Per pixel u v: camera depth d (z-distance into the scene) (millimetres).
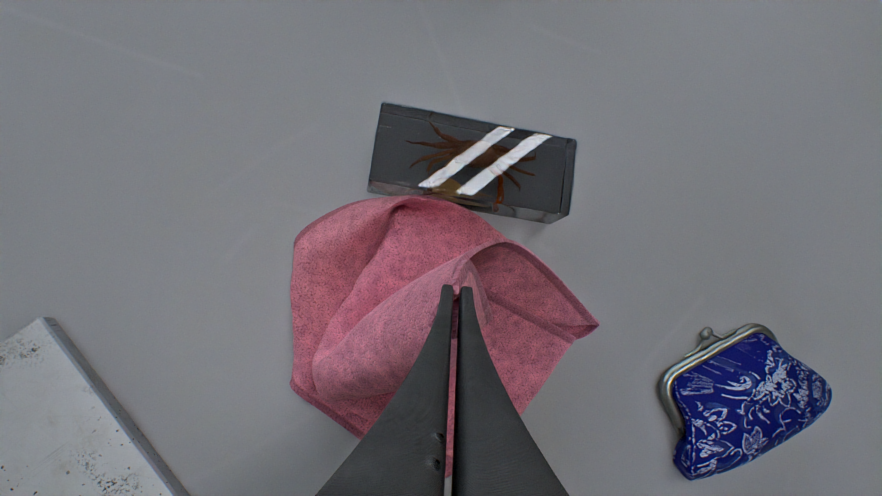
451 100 348
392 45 346
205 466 296
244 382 305
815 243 377
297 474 303
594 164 358
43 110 307
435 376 135
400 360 236
